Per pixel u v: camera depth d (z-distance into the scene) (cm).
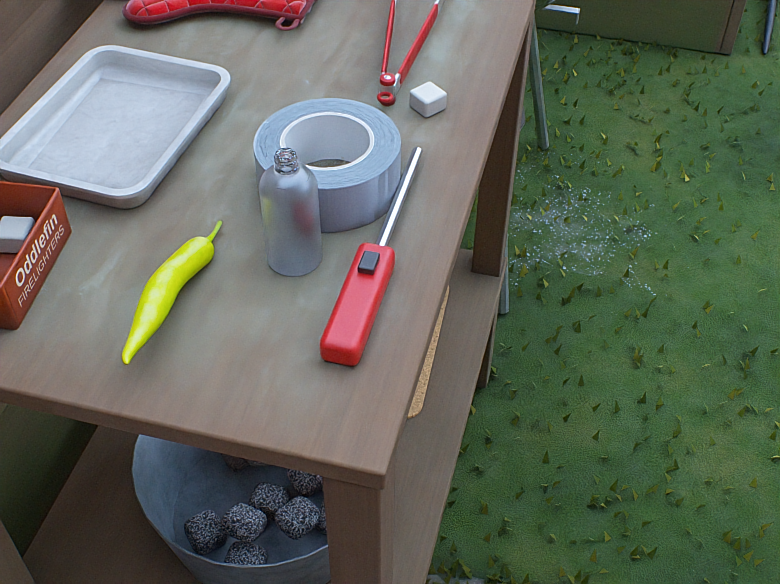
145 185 86.8
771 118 229.0
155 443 119.8
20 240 82.5
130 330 73.0
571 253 197.5
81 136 95.2
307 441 71.0
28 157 93.0
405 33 108.7
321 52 106.0
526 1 113.6
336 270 83.1
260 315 79.5
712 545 152.5
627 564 150.2
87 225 86.9
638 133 224.8
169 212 88.1
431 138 95.7
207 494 125.4
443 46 106.9
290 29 106.4
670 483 160.3
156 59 100.7
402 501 125.1
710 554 151.4
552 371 176.4
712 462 163.1
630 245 199.1
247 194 89.8
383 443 70.9
